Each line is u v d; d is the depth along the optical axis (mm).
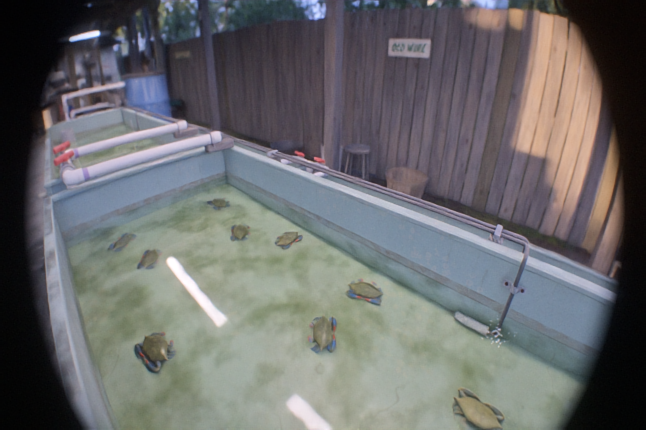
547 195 2326
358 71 3300
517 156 2420
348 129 3663
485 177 2680
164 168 1014
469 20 2343
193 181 1124
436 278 663
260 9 5525
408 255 700
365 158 3280
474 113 2575
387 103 3175
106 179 854
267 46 4220
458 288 630
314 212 901
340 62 2722
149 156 888
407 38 2785
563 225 2290
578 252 2235
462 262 605
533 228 2491
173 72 6855
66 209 774
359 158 3695
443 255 633
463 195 2891
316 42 3582
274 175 991
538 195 2382
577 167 2086
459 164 2826
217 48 5165
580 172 2078
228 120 5639
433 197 3179
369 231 765
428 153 3021
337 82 2769
